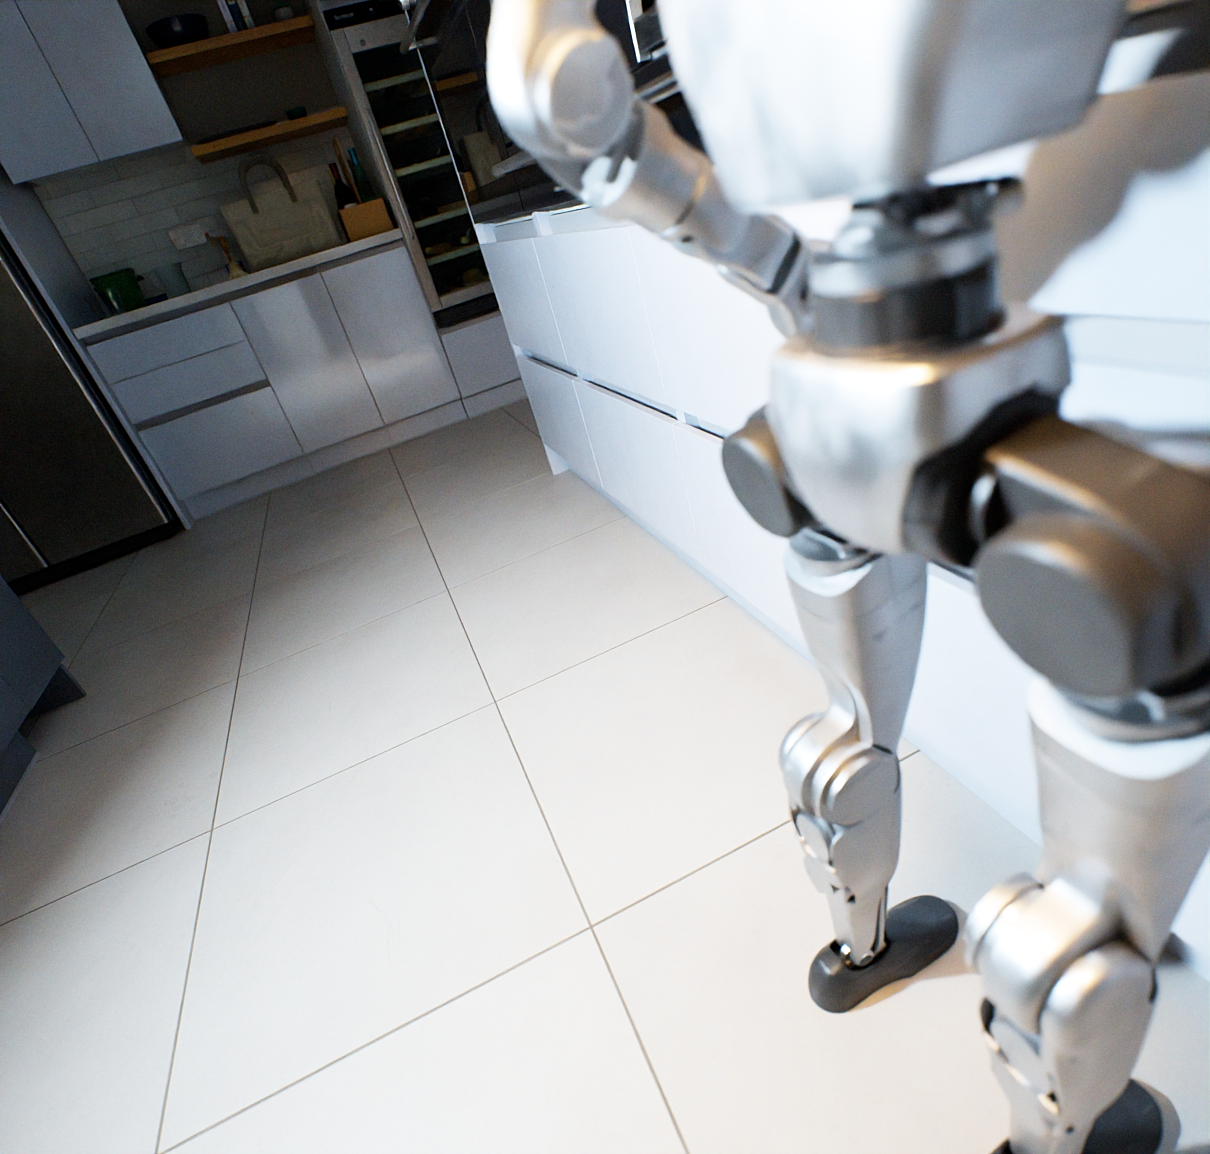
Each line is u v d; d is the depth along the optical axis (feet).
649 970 2.992
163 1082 3.130
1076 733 1.219
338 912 3.694
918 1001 2.615
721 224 1.590
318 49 10.670
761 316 2.995
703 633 4.957
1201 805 1.175
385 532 8.321
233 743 5.332
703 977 2.906
